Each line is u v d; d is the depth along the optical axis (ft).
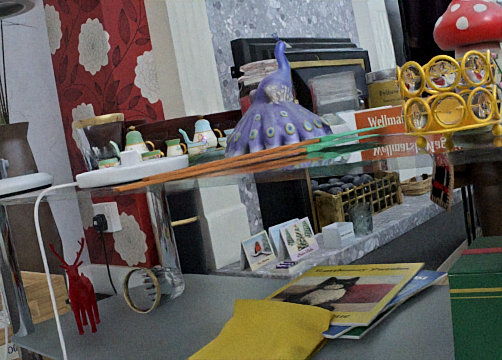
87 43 5.511
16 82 5.717
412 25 9.539
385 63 8.266
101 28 5.315
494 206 3.786
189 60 5.565
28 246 4.935
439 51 10.301
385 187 7.006
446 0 10.700
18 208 4.939
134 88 5.480
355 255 5.602
